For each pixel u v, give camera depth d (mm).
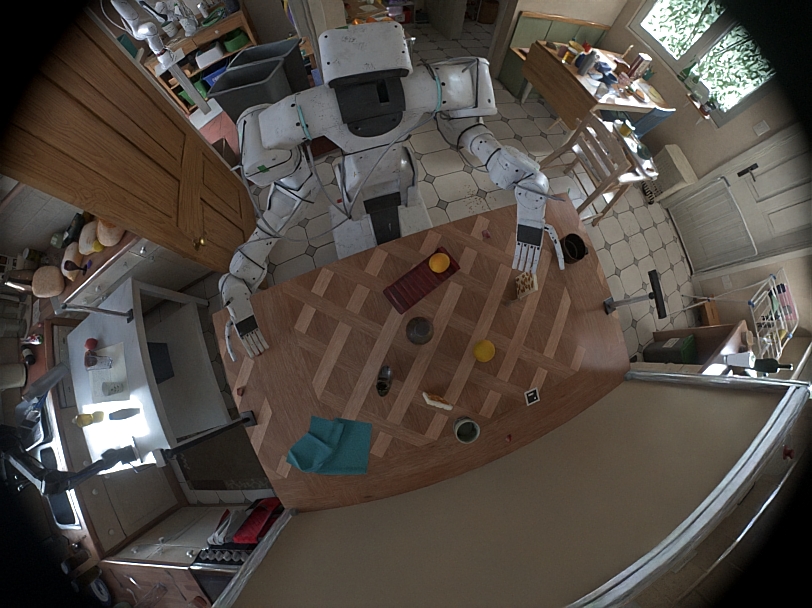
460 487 758
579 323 925
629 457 466
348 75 271
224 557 687
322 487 834
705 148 1142
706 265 1579
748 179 933
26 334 750
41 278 674
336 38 241
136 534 842
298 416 875
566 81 1286
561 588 236
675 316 1714
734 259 1222
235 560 691
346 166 659
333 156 1884
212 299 1722
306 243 1779
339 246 1382
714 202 1293
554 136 1951
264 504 1100
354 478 843
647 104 1218
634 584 167
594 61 1055
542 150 1918
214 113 2011
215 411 1381
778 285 833
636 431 544
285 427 868
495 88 2035
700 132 1120
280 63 1035
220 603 290
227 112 1233
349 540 592
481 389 893
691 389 511
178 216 844
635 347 1677
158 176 710
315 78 1707
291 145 416
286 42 1105
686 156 1353
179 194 861
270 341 913
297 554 530
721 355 768
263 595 348
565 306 934
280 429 866
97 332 881
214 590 604
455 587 329
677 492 271
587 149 1144
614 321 926
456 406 885
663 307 621
